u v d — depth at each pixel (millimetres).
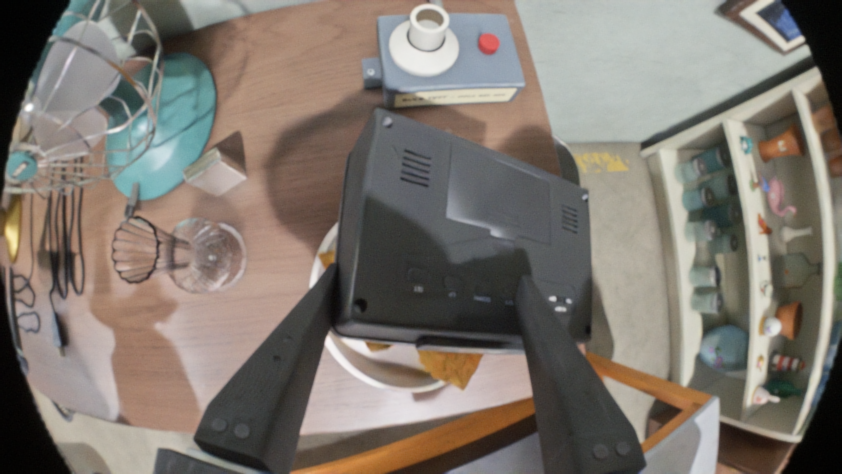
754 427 663
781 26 289
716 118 841
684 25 460
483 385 364
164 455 59
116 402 304
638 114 956
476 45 350
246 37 366
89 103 150
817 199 611
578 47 575
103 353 308
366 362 337
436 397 357
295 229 355
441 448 871
